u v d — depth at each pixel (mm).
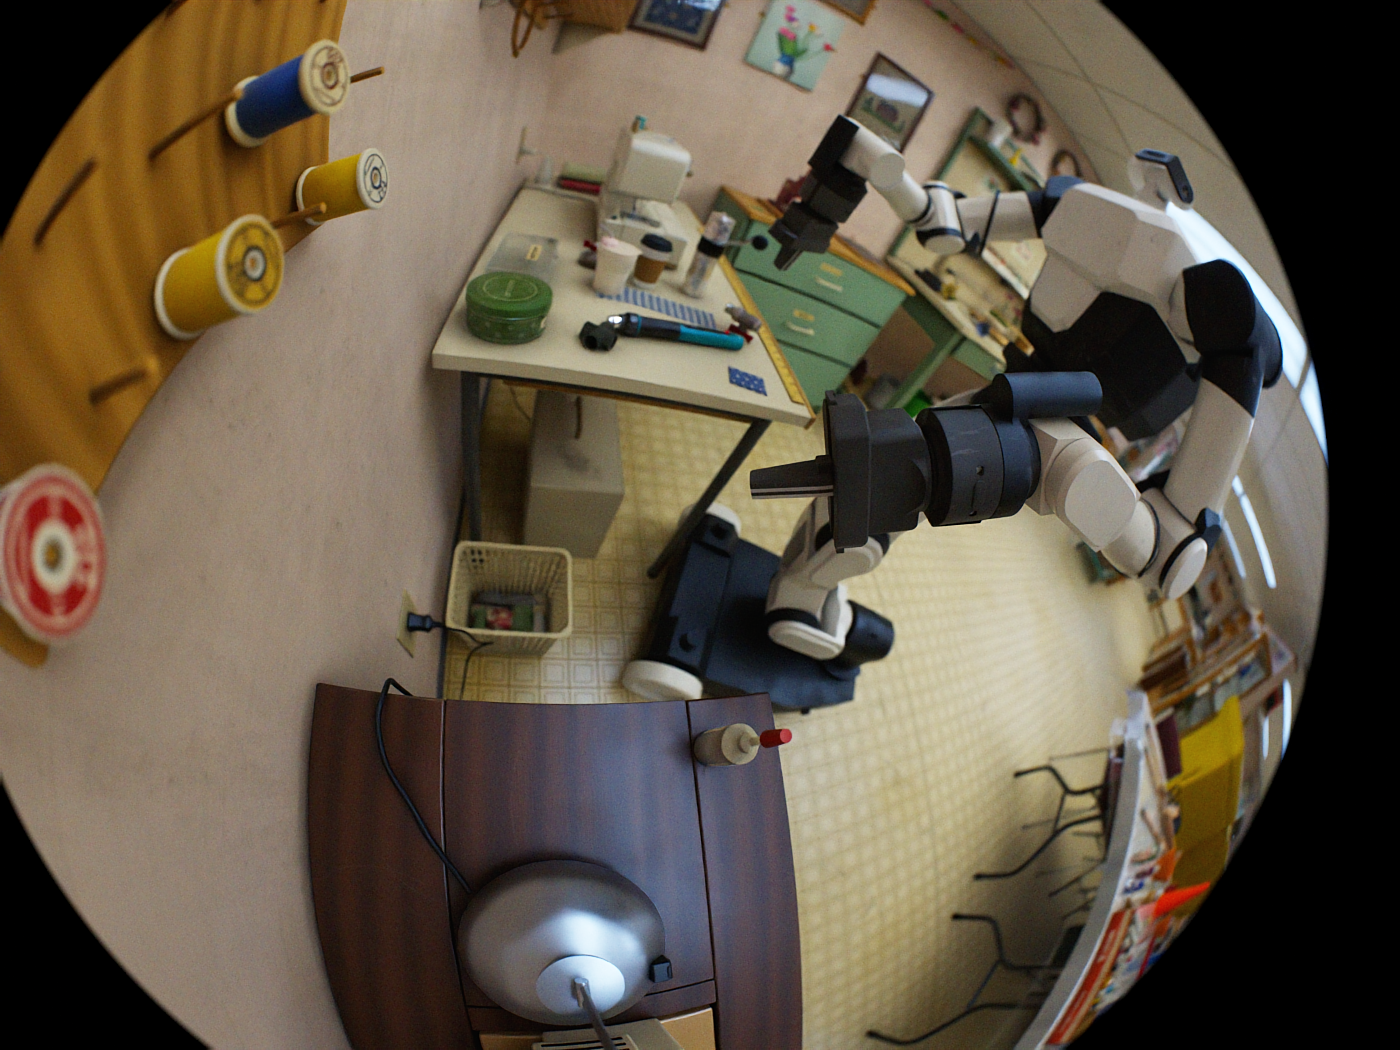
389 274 340
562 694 1000
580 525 1080
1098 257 215
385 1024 95
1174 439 3331
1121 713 1673
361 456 368
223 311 83
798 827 925
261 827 140
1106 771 801
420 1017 113
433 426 692
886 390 1890
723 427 1787
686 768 299
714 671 974
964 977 533
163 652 99
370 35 109
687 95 1056
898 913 765
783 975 193
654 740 307
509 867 220
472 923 164
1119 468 162
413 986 132
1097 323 253
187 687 112
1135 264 163
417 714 265
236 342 143
